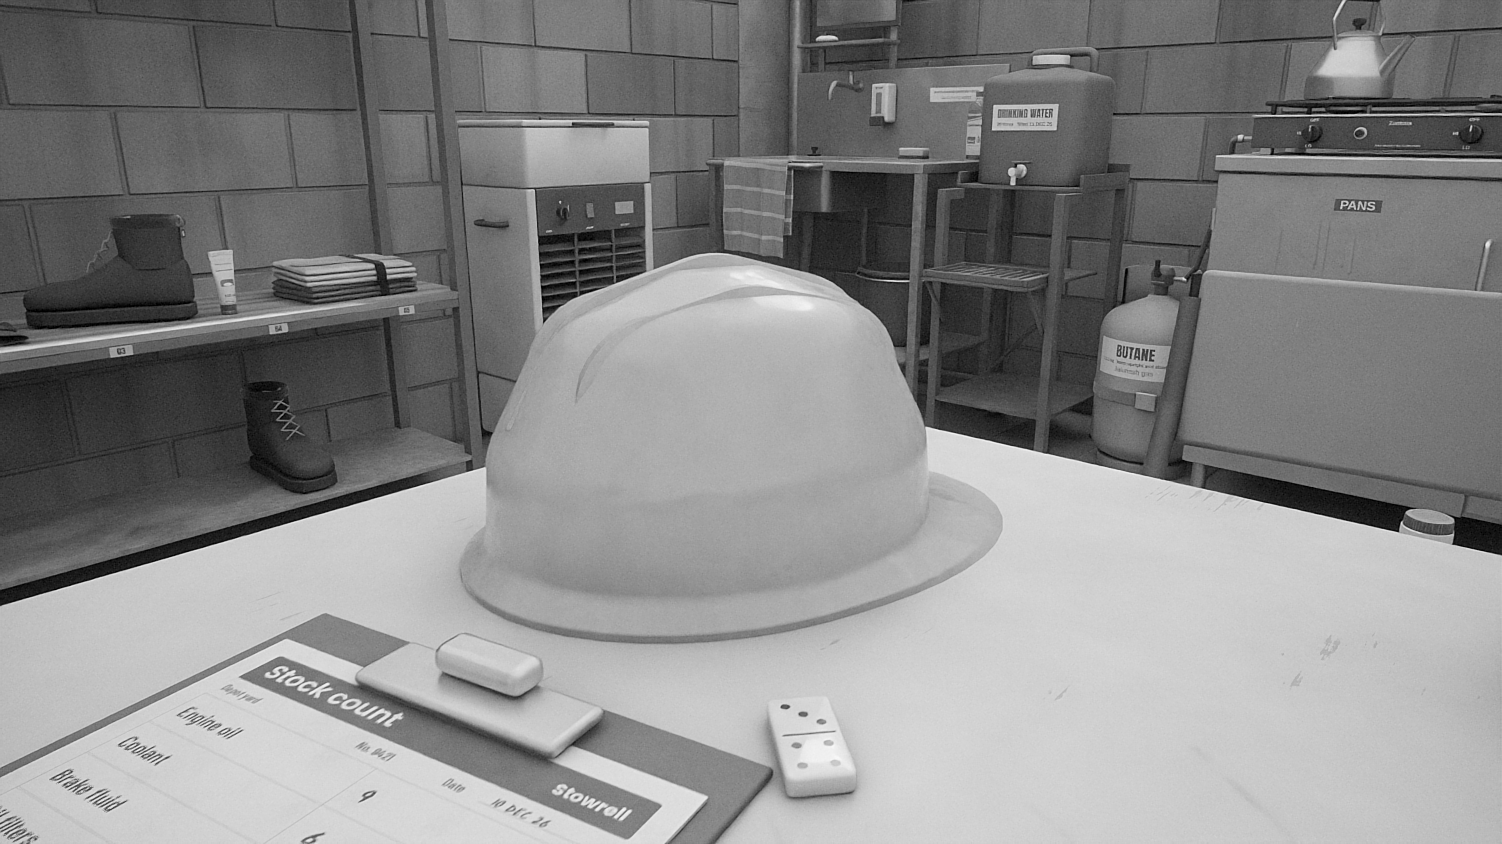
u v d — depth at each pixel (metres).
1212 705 0.379
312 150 2.632
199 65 2.393
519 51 3.044
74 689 0.388
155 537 2.103
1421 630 0.436
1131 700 0.382
